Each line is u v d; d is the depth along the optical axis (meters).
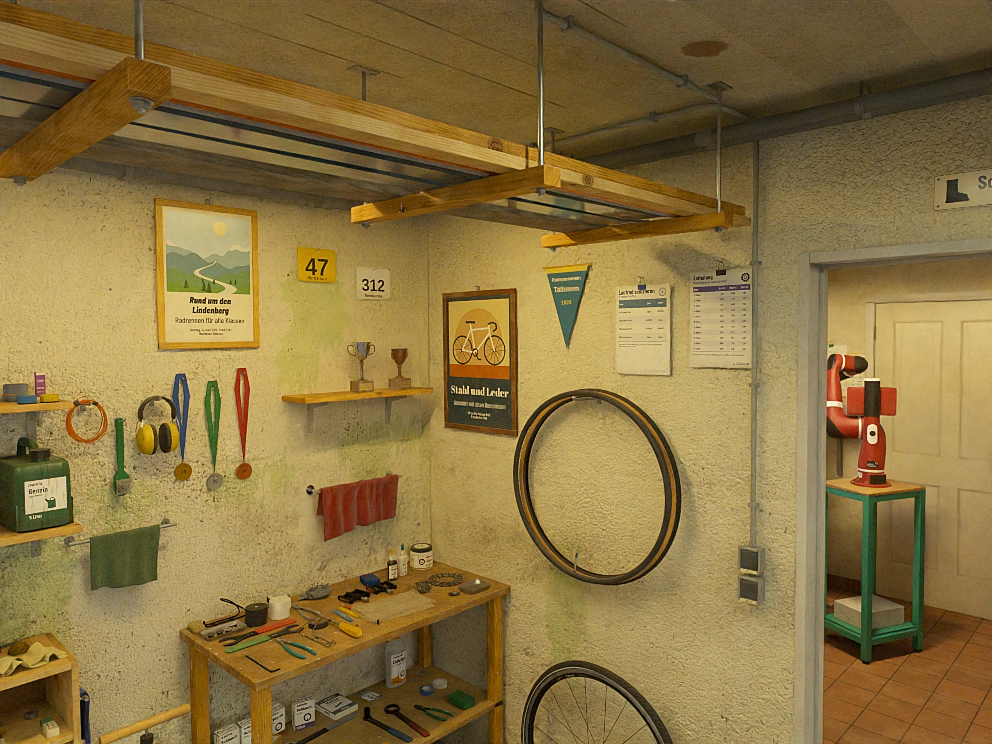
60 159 1.066
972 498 4.501
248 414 2.609
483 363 2.896
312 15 1.376
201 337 2.465
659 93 1.841
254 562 2.640
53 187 2.141
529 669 2.799
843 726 3.281
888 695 3.557
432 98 1.867
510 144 1.293
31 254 2.105
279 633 2.389
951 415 4.561
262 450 2.652
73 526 1.977
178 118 0.988
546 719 2.745
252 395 2.617
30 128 1.047
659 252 2.327
